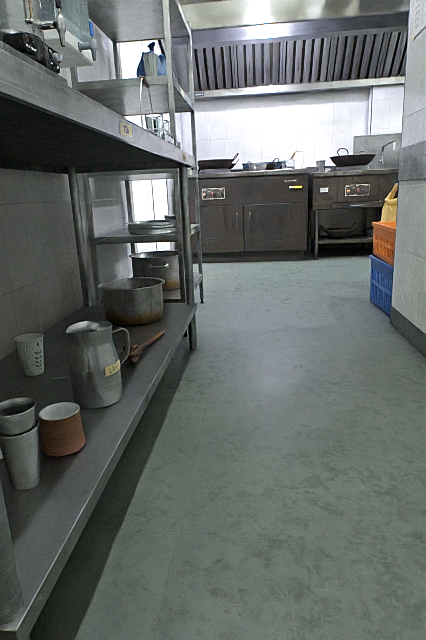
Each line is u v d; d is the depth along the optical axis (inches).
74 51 66.08
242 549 36.78
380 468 46.48
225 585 33.48
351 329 92.46
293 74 191.23
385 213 122.91
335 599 31.91
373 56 182.12
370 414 57.60
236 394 65.13
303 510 40.92
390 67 186.92
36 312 70.73
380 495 42.42
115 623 30.89
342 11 150.05
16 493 31.02
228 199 181.00
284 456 49.37
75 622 31.10
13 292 64.20
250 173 176.86
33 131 37.88
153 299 70.12
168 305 82.36
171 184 183.67
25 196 67.94
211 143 210.40
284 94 200.52
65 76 82.93
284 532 38.39
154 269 96.60
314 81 191.83
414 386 64.99
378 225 104.51
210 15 154.36
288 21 152.92
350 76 190.84
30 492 31.06
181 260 88.68
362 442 51.37
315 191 178.27
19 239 66.04
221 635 29.70
